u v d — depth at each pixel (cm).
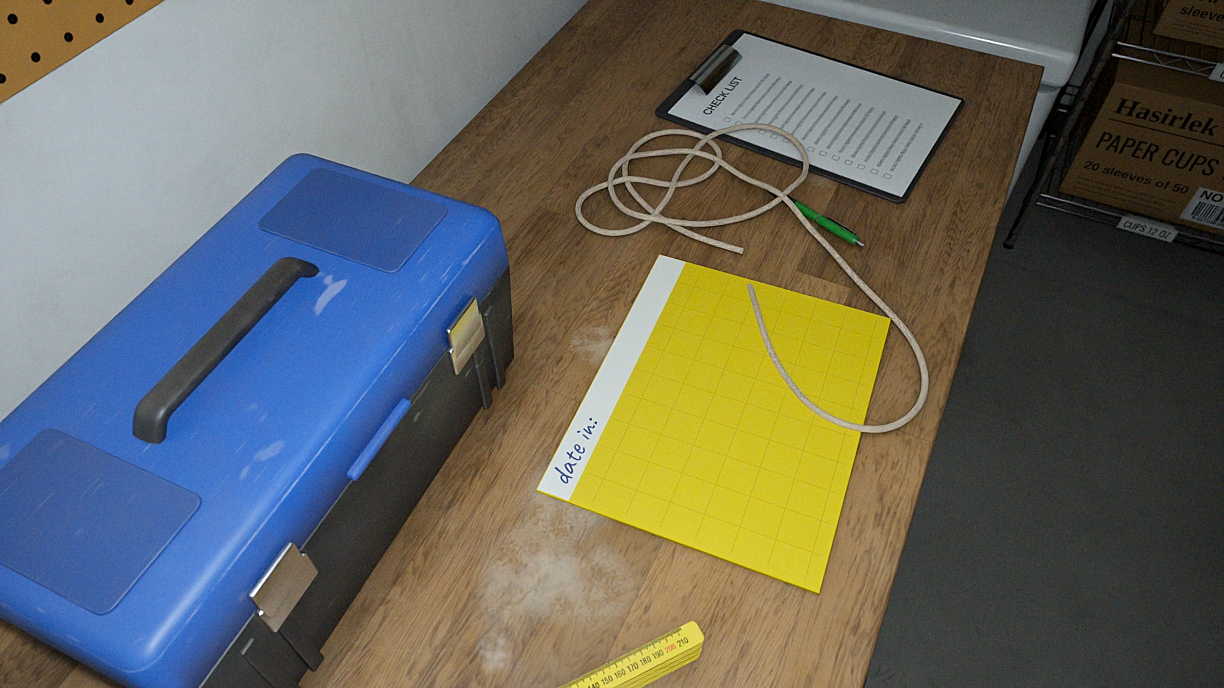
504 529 68.0
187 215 70.3
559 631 62.6
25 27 50.8
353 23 80.5
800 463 71.2
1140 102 178.9
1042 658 149.8
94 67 58.5
